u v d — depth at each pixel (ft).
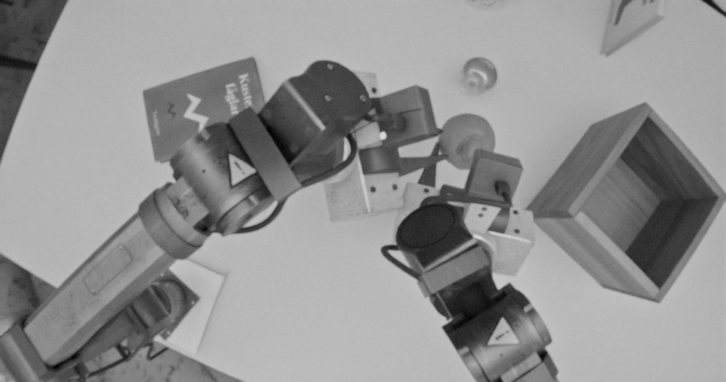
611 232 2.780
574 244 2.530
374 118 1.306
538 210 2.575
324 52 2.862
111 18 2.872
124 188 2.839
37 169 2.843
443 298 1.434
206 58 2.862
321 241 2.830
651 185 2.734
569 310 2.816
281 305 2.819
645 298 2.281
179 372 5.186
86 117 2.852
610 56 2.862
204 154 1.264
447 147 2.111
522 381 1.324
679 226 2.385
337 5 2.870
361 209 1.618
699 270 2.822
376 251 2.828
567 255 2.826
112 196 2.838
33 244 2.829
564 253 2.826
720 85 2.859
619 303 2.817
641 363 2.804
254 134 1.334
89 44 2.867
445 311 1.633
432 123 1.431
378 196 1.631
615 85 2.857
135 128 2.850
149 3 2.874
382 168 1.590
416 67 2.859
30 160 2.845
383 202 1.640
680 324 2.811
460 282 1.425
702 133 2.848
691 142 2.847
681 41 2.867
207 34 2.866
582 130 2.848
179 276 2.781
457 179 2.839
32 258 2.826
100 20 2.872
